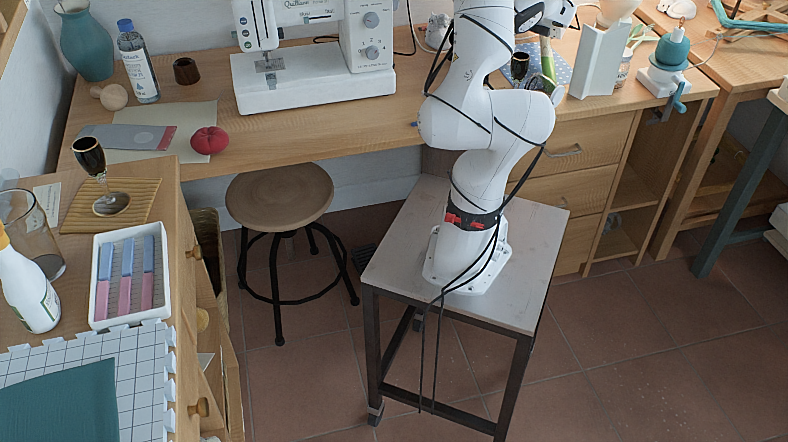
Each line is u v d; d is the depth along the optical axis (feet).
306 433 5.659
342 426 5.710
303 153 4.719
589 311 6.680
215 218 6.884
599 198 6.119
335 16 4.770
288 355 6.265
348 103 5.215
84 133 4.866
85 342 2.965
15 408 2.704
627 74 5.324
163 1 5.542
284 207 5.586
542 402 5.893
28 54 4.807
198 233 6.983
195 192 7.099
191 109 5.139
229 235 7.498
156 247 3.493
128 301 3.163
